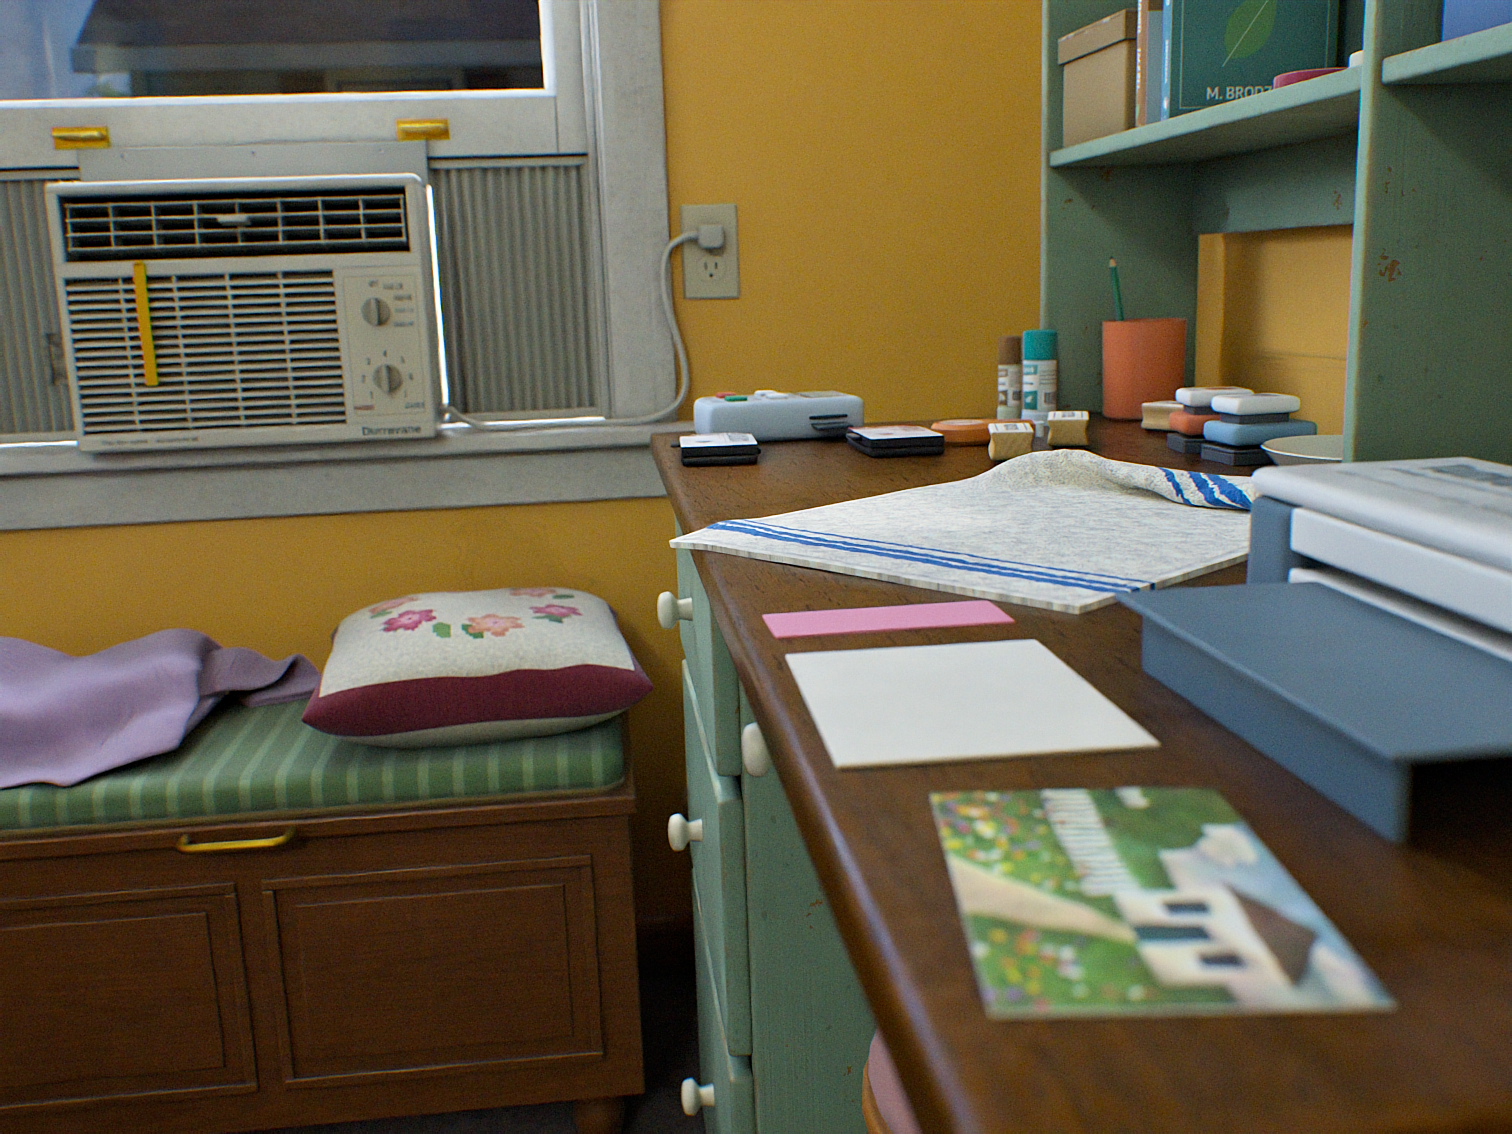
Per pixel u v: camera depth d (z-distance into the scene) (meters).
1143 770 0.451
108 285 1.596
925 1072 0.292
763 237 1.744
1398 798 0.385
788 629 0.642
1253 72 1.185
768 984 1.020
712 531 0.879
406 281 1.627
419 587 1.781
